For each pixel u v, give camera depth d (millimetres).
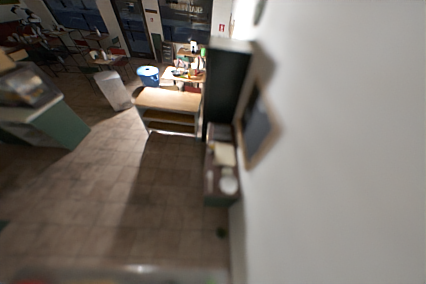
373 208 365
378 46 385
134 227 1883
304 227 596
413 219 296
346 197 435
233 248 1693
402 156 320
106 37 4863
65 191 2086
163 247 1775
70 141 2480
